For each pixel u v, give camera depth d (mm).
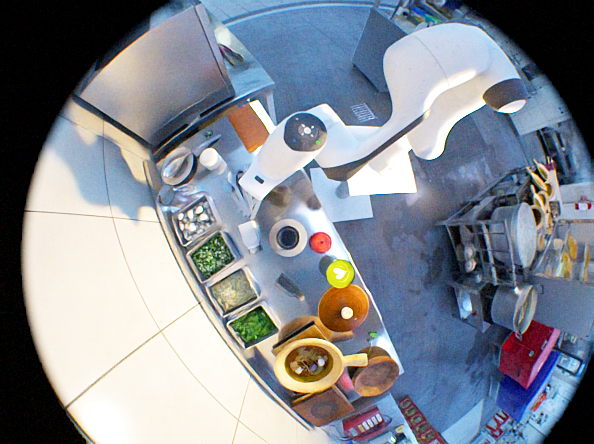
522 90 92
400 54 149
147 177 476
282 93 1361
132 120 330
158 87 296
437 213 1604
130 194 378
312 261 632
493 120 1627
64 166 121
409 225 1581
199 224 559
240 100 584
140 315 286
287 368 592
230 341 557
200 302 537
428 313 1683
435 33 97
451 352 1788
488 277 1106
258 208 599
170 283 446
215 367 436
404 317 1653
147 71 212
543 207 828
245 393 479
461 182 1614
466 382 1920
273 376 655
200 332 469
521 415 1011
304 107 289
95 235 221
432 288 1662
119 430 90
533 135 1810
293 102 1382
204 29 195
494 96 144
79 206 178
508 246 840
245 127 558
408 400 1653
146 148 515
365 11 1257
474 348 1849
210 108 557
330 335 661
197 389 321
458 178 1606
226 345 557
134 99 265
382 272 1588
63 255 126
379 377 674
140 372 209
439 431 2024
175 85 336
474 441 2300
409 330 1674
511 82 97
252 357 620
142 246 381
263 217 604
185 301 477
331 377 585
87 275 178
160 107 377
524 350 1266
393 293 1617
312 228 623
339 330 650
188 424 226
